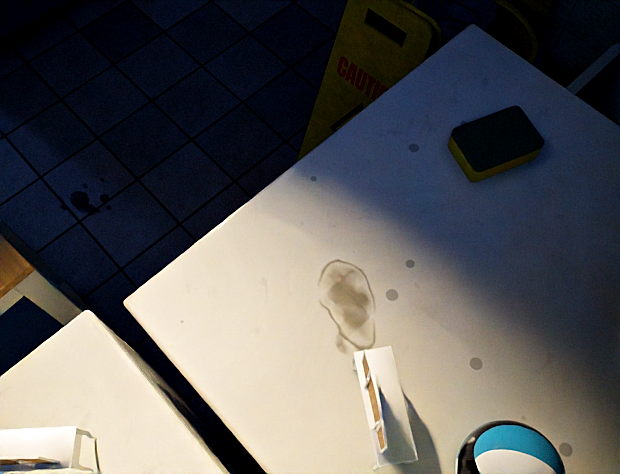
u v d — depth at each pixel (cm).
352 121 75.5
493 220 69.3
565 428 59.3
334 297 65.5
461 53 80.0
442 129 74.8
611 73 155.4
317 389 61.2
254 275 66.7
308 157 73.2
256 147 175.5
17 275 74.7
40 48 192.6
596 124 74.9
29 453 52.9
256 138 176.9
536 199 70.4
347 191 71.1
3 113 181.7
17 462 49.8
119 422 60.0
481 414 60.0
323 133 151.6
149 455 58.6
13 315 127.9
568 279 66.1
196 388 61.6
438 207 70.1
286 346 63.2
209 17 197.6
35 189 170.2
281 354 62.8
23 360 62.9
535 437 51.5
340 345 63.1
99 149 175.8
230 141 176.5
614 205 70.0
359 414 60.1
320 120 149.7
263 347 63.1
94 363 62.6
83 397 61.1
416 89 77.5
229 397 61.0
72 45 193.0
